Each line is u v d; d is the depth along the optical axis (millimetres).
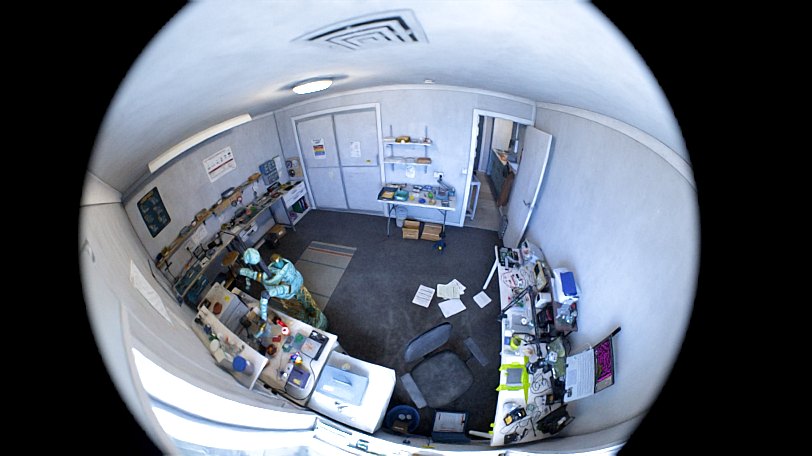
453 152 2735
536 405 751
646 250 358
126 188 560
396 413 1386
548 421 518
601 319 679
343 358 1207
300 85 1020
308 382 1047
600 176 822
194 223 1843
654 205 276
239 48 202
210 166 2040
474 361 1733
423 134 2692
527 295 1508
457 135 2542
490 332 1969
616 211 666
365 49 515
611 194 711
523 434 546
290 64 516
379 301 2455
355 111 2704
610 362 375
